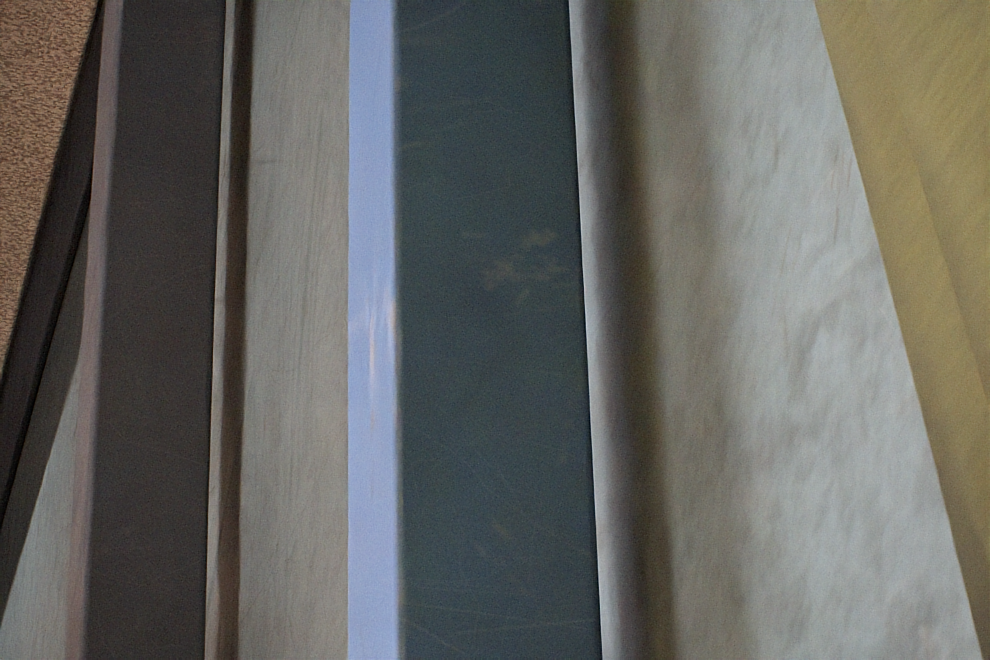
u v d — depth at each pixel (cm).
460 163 46.6
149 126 90.3
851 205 37.3
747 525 39.8
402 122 46.7
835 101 38.4
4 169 121.1
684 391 43.4
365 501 44.9
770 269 40.2
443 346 44.6
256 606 79.1
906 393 34.7
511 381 44.6
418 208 45.8
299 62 83.5
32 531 154.1
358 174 49.0
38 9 110.9
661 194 45.9
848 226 37.4
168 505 83.2
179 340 86.3
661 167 46.1
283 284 81.2
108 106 90.7
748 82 42.2
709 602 41.0
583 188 50.6
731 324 41.6
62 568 135.1
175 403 85.1
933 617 32.9
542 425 44.3
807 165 39.2
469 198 46.3
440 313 44.9
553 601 42.7
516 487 43.6
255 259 87.0
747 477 40.1
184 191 89.3
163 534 82.6
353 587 45.1
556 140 47.5
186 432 84.7
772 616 38.3
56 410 148.1
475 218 46.1
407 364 44.2
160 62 91.8
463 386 44.3
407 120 46.7
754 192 41.3
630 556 45.1
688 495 42.6
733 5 43.4
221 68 92.5
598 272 49.0
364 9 50.4
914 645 33.4
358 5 51.1
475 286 45.4
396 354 44.3
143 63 91.5
